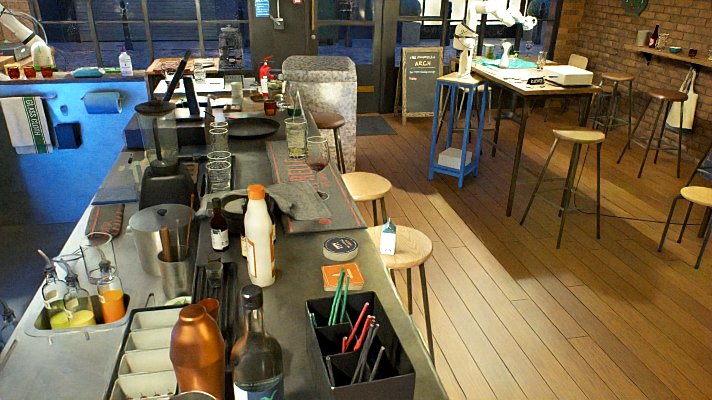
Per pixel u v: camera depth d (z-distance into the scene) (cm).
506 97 695.9
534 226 387.9
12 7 537.7
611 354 261.4
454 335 272.8
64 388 120.4
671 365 254.9
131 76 350.8
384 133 590.4
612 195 442.9
